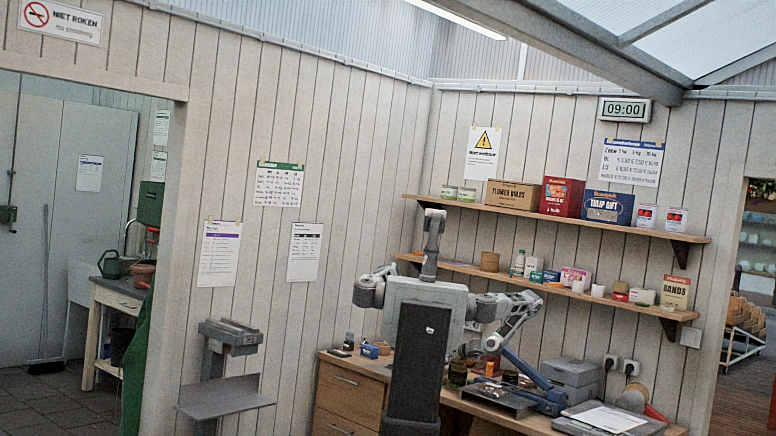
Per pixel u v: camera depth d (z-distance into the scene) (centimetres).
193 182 308.9
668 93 322.0
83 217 594.1
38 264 571.2
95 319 528.1
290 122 346.0
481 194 404.4
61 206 578.8
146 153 613.1
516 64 397.7
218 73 310.9
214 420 321.6
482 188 404.2
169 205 307.4
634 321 348.1
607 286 357.1
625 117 350.5
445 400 328.3
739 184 320.3
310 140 357.7
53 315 586.3
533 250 383.8
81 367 586.2
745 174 318.9
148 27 283.0
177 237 306.3
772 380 865.8
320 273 376.2
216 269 324.4
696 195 331.9
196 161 308.6
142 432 315.0
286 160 347.4
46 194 568.3
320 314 381.2
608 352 356.4
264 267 346.2
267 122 335.2
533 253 382.9
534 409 320.3
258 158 334.1
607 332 356.4
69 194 582.4
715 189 326.8
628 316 350.0
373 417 358.0
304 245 364.0
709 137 329.1
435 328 279.5
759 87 319.1
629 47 275.7
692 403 330.3
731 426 654.7
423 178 429.6
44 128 559.9
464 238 410.3
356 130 382.0
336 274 385.7
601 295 338.3
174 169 305.9
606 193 340.7
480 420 350.6
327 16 360.6
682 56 305.5
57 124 567.2
